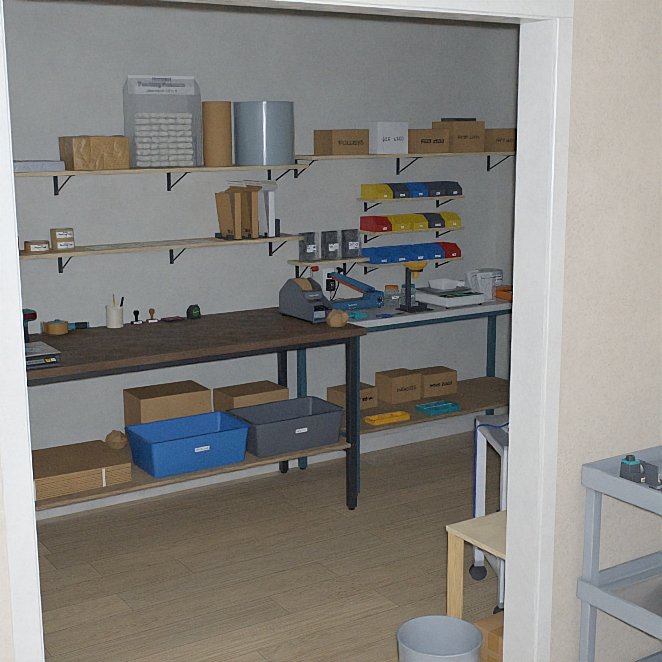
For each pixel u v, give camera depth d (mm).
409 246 5904
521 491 2945
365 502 5171
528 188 2790
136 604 4073
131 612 4006
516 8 2562
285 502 5179
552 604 2995
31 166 4409
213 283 5284
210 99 5116
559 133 2705
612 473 2952
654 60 2870
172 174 5069
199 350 4431
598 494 2898
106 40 4789
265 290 5455
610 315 2936
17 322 2014
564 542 2981
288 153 5084
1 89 1929
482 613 3977
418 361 6090
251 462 4726
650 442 3118
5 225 1972
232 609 4025
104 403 5065
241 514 5021
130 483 4456
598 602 2903
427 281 6032
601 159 2819
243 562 4463
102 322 4994
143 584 4253
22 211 4704
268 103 4971
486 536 3279
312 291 5052
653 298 3023
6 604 2103
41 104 4675
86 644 3758
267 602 4083
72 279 4880
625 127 2850
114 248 4754
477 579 4263
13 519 2071
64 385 4941
